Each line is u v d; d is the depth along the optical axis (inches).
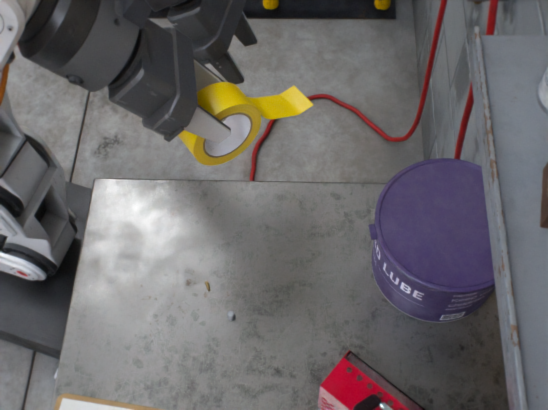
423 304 36.27
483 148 25.34
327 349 38.00
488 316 38.45
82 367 38.17
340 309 39.05
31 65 94.91
